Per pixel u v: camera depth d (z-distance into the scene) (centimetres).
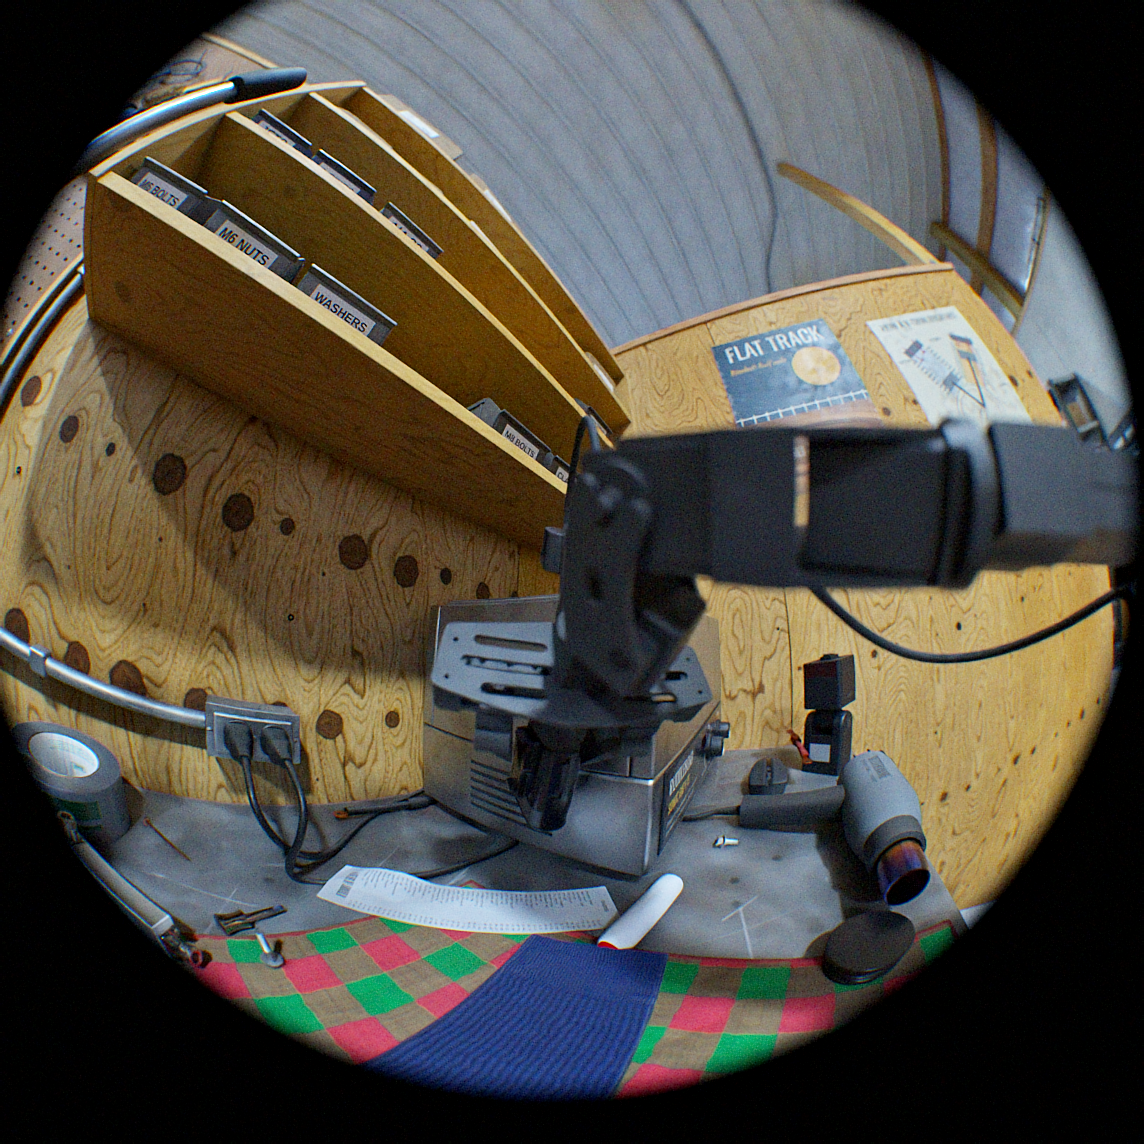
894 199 84.4
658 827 19.1
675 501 8.6
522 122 111.6
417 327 40.0
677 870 17.3
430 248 33.2
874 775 14.1
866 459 5.4
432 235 40.6
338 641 33.3
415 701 39.7
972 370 37.9
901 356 55.6
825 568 6.6
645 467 9.1
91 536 9.5
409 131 30.6
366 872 13.4
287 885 8.0
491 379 50.3
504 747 15.0
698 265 205.4
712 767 42.7
